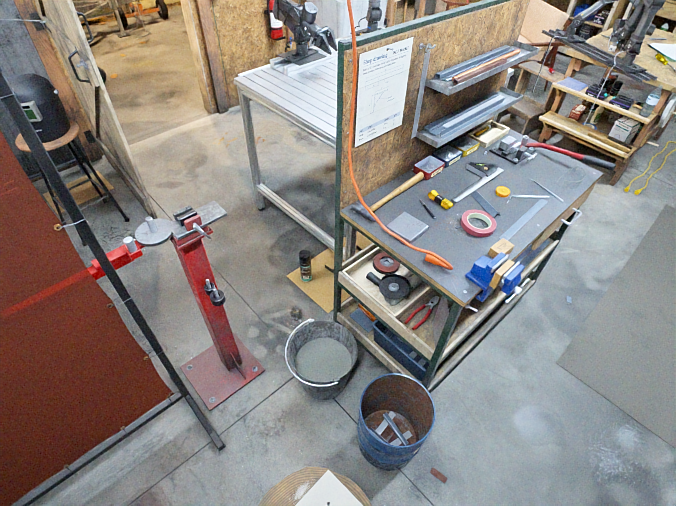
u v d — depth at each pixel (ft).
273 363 6.281
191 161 9.977
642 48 9.174
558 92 9.399
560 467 5.297
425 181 4.942
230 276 7.465
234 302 7.063
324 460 5.321
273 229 8.357
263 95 6.252
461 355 5.753
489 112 5.108
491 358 6.421
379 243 4.267
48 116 6.410
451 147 5.317
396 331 4.982
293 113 5.892
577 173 5.157
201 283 4.620
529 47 4.995
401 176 5.000
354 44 3.178
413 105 4.362
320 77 6.758
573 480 5.184
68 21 5.710
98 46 15.270
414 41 3.779
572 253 8.084
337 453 5.386
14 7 7.301
